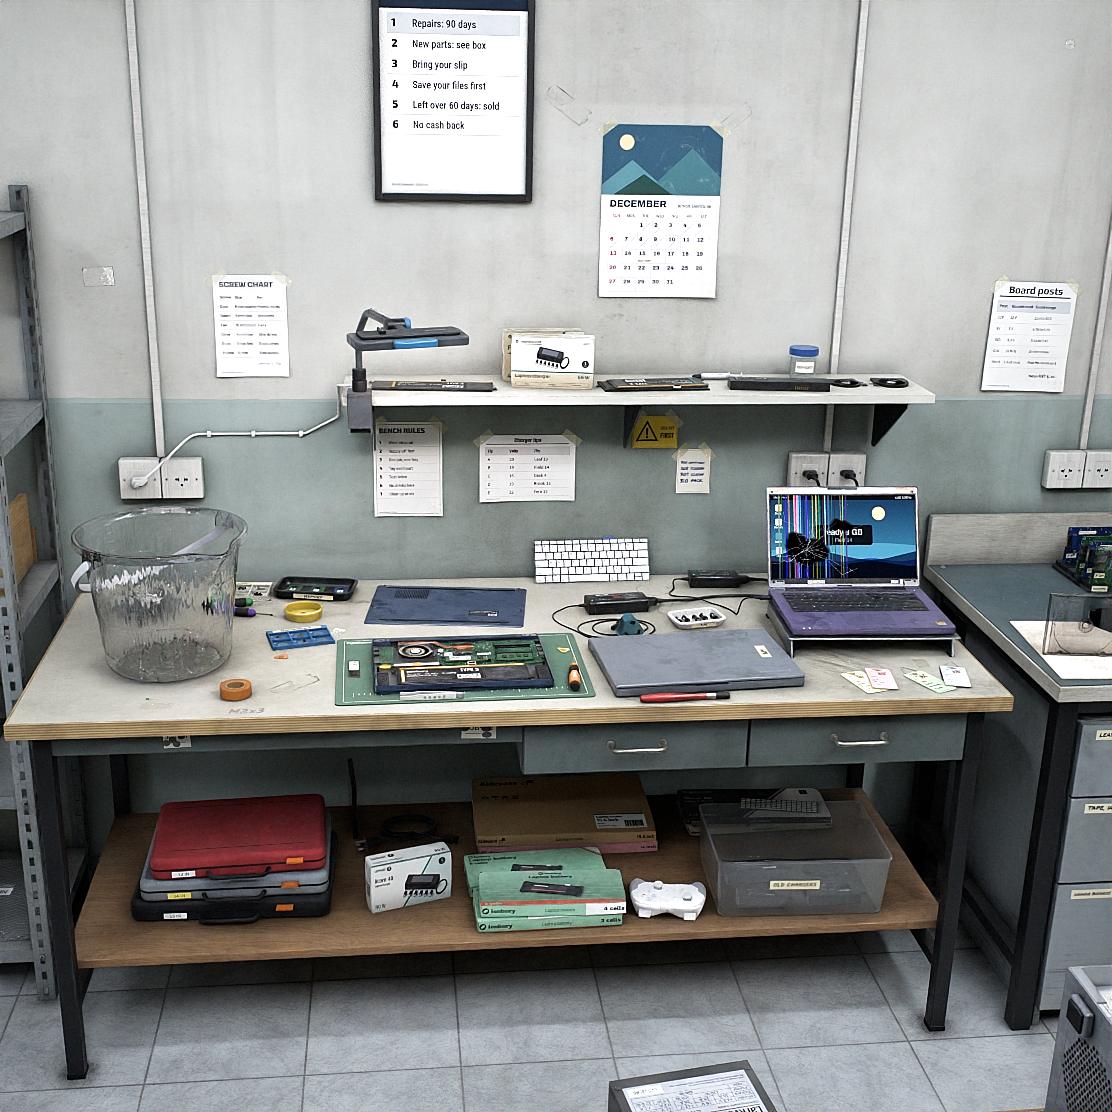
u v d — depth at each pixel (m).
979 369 3.169
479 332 3.017
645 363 3.079
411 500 3.116
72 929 2.627
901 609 2.881
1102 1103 1.391
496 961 3.098
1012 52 2.955
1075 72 2.983
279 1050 2.803
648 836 3.063
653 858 3.058
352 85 2.831
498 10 2.808
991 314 3.132
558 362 2.895
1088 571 3.152
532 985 3.020
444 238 2.946
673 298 3.041
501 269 2.980
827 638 2.766
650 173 2.949
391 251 2.943
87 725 2.445
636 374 3.085
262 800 2.981
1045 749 2.735
